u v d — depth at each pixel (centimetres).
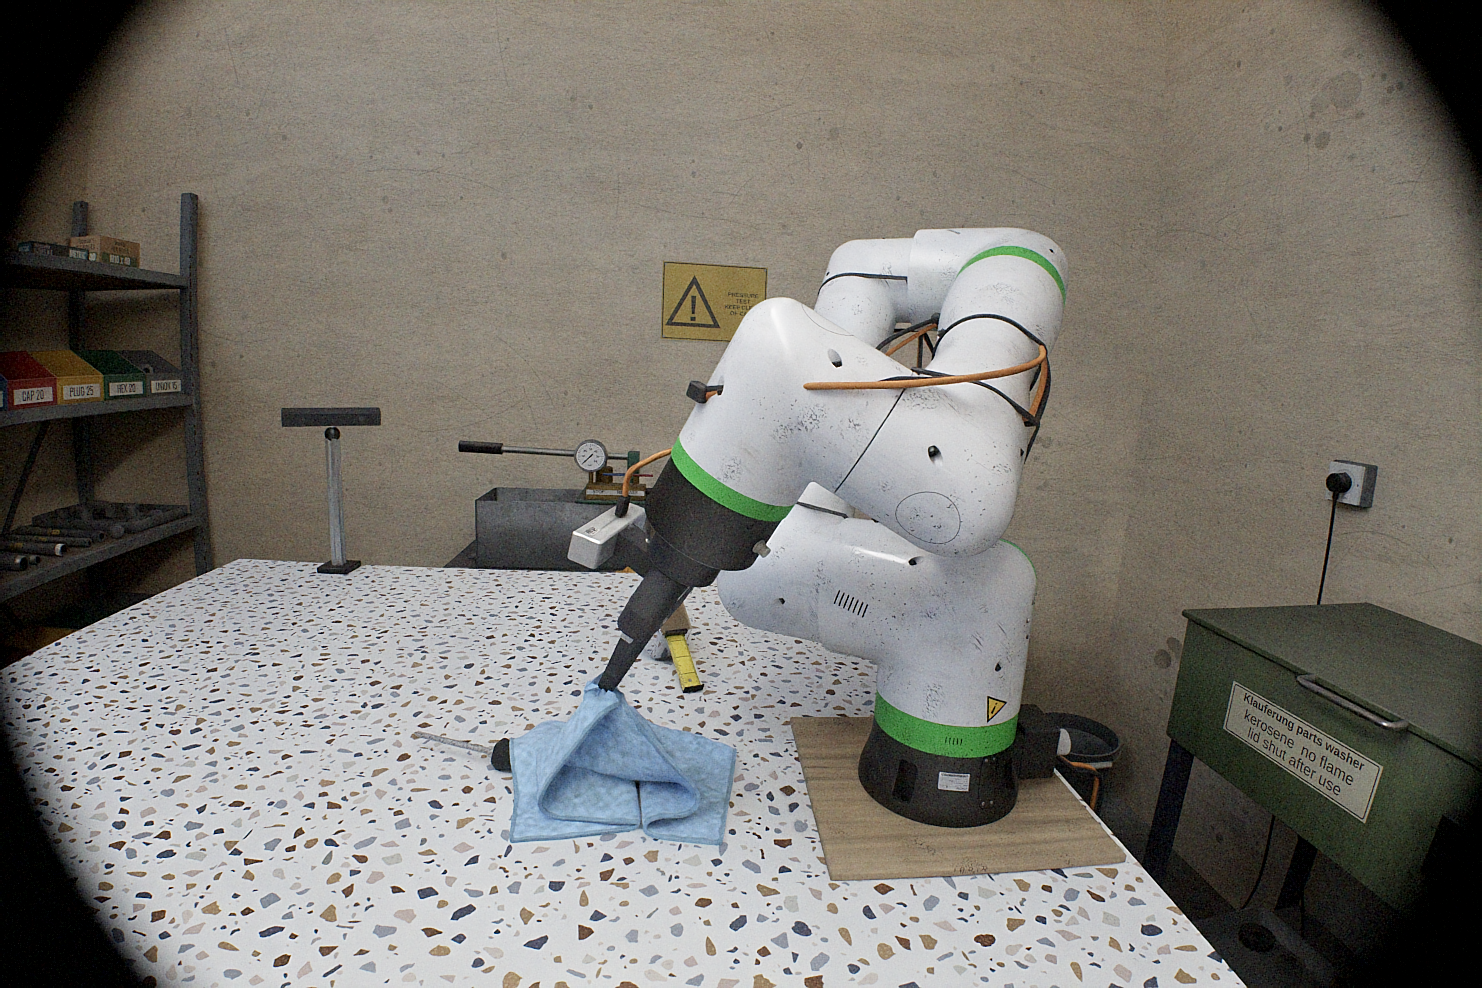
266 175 171.5
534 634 101.1
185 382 171.6
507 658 92.2
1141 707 206.4
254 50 165.1
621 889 51.1
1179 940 46.1
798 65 183.8
